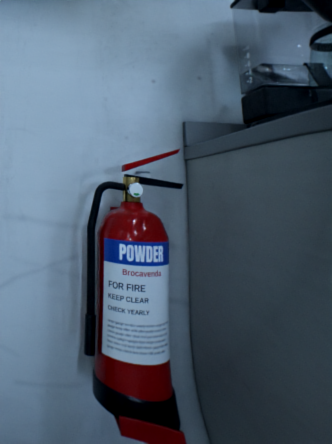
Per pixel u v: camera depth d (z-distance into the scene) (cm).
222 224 61.9
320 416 46.2
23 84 84.1
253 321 52.4
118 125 81.1
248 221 54.4
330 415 45.2
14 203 77.8
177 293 72.5
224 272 59.9
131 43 85.6
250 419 56.1
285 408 50.0
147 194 77.4
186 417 67.8
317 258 42.4
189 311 71.6
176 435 53.4
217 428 64.0
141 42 85.6
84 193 77.9
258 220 52.0
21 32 87.2
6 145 80.8
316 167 42.3
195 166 73.8
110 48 85.5
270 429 53.2
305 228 43.6
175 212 76.3
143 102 82.2
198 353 67.1
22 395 69.0
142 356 56.3
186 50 84.8
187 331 70.7
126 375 56.3
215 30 85.8
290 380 48.2
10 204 77.8
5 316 72.6
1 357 70.7
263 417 53.7
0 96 83.6
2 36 87.1
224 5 87.3
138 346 56.8
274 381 50.5
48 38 86.6
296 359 46.8
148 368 56.0
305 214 43.6
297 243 44.7
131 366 56.3
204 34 85.6
